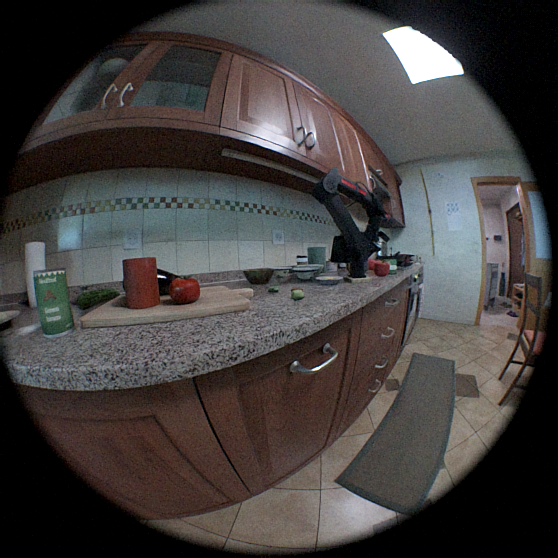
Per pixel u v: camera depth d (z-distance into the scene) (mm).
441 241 1587
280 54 490
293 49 434
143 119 258
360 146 1021
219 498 170
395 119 963
